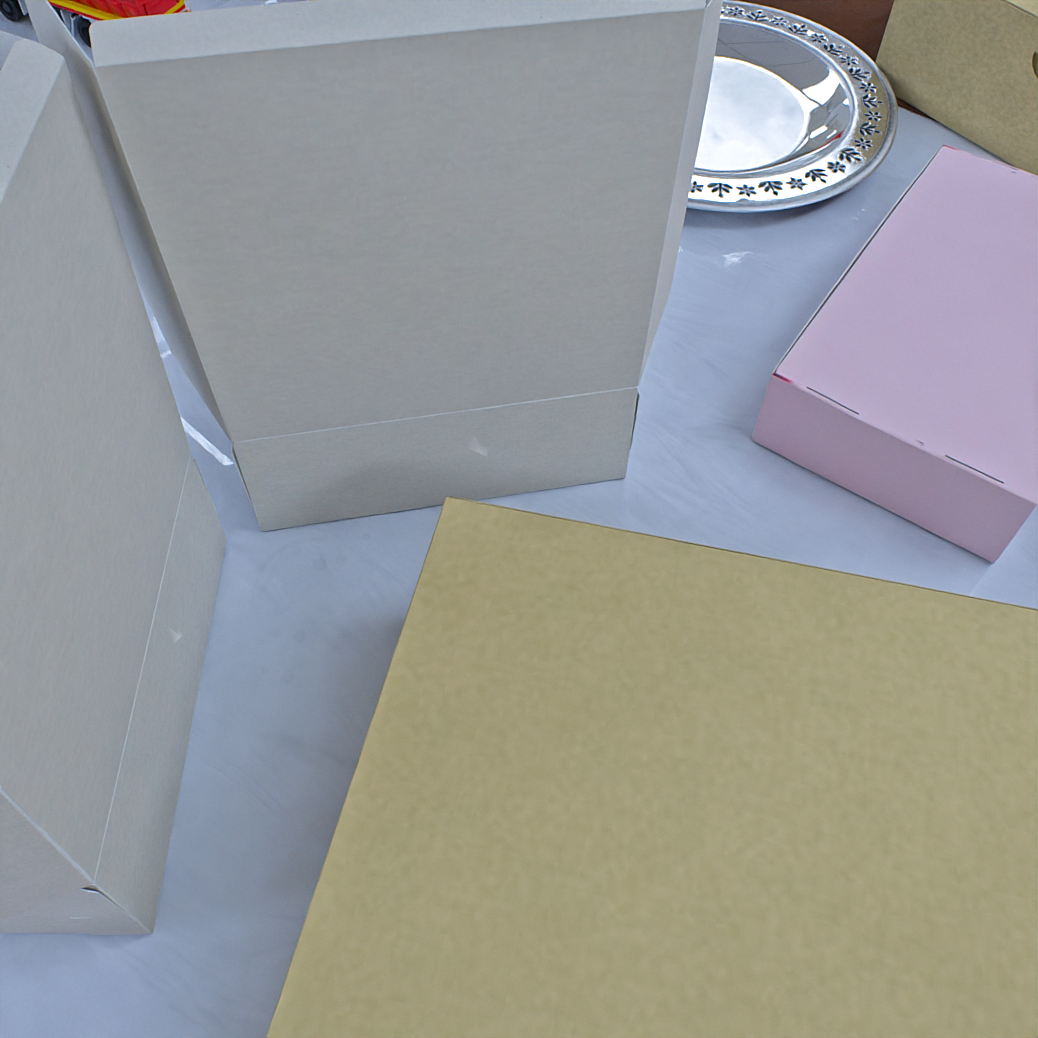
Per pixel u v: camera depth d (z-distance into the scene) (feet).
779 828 1.219
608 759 1.266
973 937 1.151
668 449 1.966
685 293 2.210
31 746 1.049
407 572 1.804
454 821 1.220
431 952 1.136
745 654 1.350
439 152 1.242
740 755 1.270
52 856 1.144
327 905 1.163
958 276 1.961
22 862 1.123
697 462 1.949
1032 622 1.381
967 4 2.340
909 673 1.336
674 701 1.311
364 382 1.572
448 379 1.603
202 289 1.355
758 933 1.151
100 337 1.208
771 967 1.131
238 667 1.696
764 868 1.192
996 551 1.790
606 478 1.911
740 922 1.158
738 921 1.158
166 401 1.480
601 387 1.696
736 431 1.994
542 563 1.426
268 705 1.658
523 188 1.313
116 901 1.319
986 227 2.044
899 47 2.535
